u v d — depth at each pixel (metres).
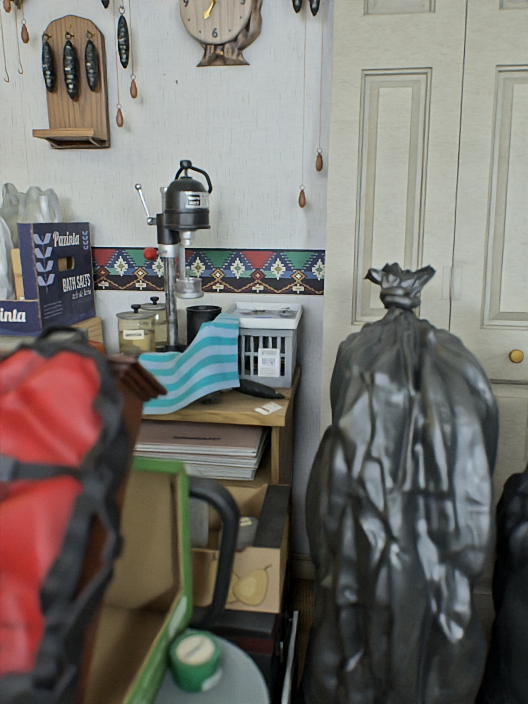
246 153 1.491
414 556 0.854
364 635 0.928
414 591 0.849
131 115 1.509
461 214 1.317
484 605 1.387
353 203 1.348
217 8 1.372
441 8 1.284
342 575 0.916
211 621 0.909
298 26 1.402
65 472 0.588
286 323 1.289
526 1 1.272
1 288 1.369
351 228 1.354
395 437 0.906
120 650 0.814
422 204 1.334
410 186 1.335
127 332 1.356
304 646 1.482
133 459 0.833
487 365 1.338
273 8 1.400
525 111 1.280
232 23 1.376
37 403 0.623
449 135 1.305
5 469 0.568
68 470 0.592
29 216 1.490
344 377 1.001
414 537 0.882
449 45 1.289
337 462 0.929
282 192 1.501
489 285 1.336
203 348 1.181
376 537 0.872
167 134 1.508
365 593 0.890
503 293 1.320
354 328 1.373
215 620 0.908
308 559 1.741
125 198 1.564
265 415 1.176
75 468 0.596
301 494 1.700
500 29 1.271
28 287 1.303
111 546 0.550
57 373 0.630
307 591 1.700
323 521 1.024
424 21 1.292
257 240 1.540
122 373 0.698
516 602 0.894
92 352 0.656
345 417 0.934
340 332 1.379
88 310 1.572
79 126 1.511
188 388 1.182
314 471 1.096
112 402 0.631
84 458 0.582
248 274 1.566
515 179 1.295
